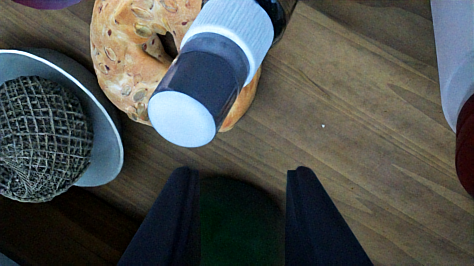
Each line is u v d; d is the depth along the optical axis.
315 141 0.292
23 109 0.292
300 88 0.276
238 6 0.170
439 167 0.273
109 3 0.261
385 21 0.241
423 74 0.248
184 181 0.062
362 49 0.253
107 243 0.369
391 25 0.241
